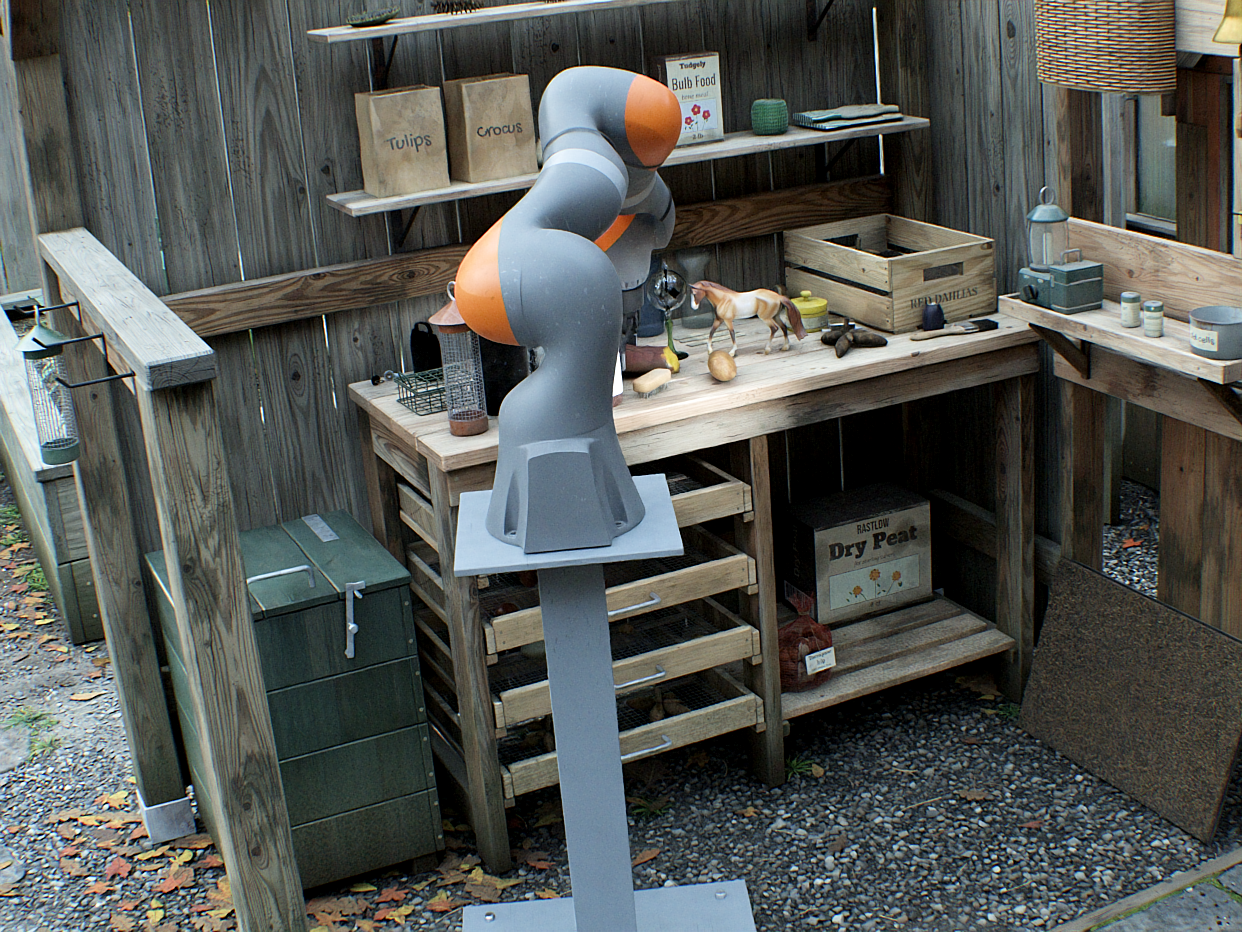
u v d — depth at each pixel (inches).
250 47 126.84
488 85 128.97
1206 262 117.31
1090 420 137.28
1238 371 109.73
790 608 155.52
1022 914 118.29
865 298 138.32
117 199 125.46
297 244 132.46
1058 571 141.06
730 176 147.21
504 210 139.19
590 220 102.71
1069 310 124.58
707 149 136.65
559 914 122.31
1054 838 127.35
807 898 122.87
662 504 105.26
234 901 95.21
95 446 126.05
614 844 109.29
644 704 136.99
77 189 120.75
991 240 138.52
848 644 148.24
